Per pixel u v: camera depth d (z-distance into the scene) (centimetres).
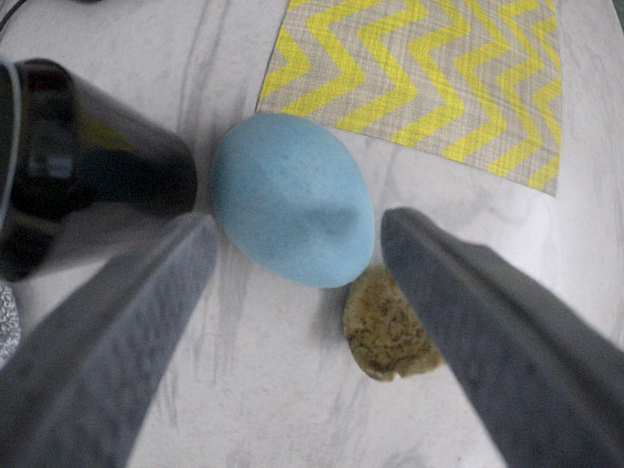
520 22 15.8
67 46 14.9
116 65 15.3
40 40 14.6
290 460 17.2
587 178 16.8
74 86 5.9
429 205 16.5
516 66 16.0
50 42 14.7
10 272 5.5
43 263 6.1
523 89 16.1
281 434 17.0
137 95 15.5
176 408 16.7
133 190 9.0
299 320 16.6
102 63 15.2
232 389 16.7
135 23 15.1
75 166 6.0
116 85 15.4
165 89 15.5
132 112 9.5
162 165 11.0
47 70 5.3
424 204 16.5
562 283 17.2
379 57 15.8
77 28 14.8
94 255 8.6
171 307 5.7
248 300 16.4
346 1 15.4
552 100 16.3
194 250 7.2
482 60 15.9
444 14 15.7
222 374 16.7
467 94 16.1
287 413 16.9
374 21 15.6
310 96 15.8
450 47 15.8
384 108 16.0
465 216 16.6
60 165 5.6
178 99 15.6
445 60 15.9
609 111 16.6
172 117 15.7
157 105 15.6
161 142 11.3
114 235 8.9
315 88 15.8
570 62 16.3
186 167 13.7
